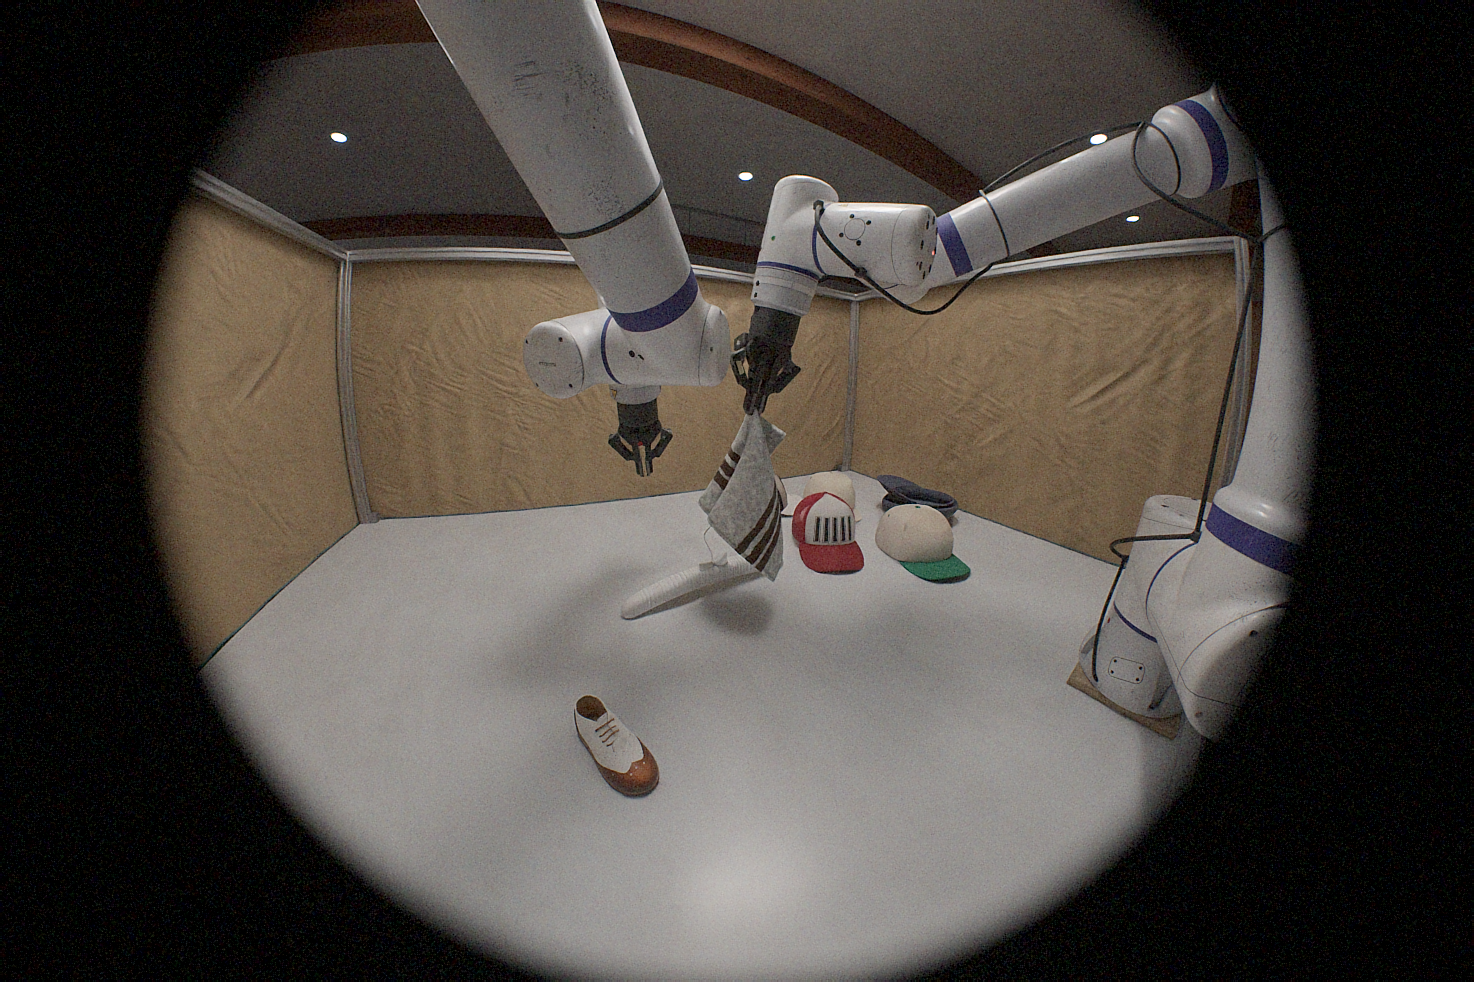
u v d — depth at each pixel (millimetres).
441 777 224
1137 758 181
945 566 681
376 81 904
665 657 475
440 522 839
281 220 383
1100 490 646
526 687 383
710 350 363
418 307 787
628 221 227
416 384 814
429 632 440
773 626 553
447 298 821
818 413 1451
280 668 251
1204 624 142
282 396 472
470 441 900
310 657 297
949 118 1427
